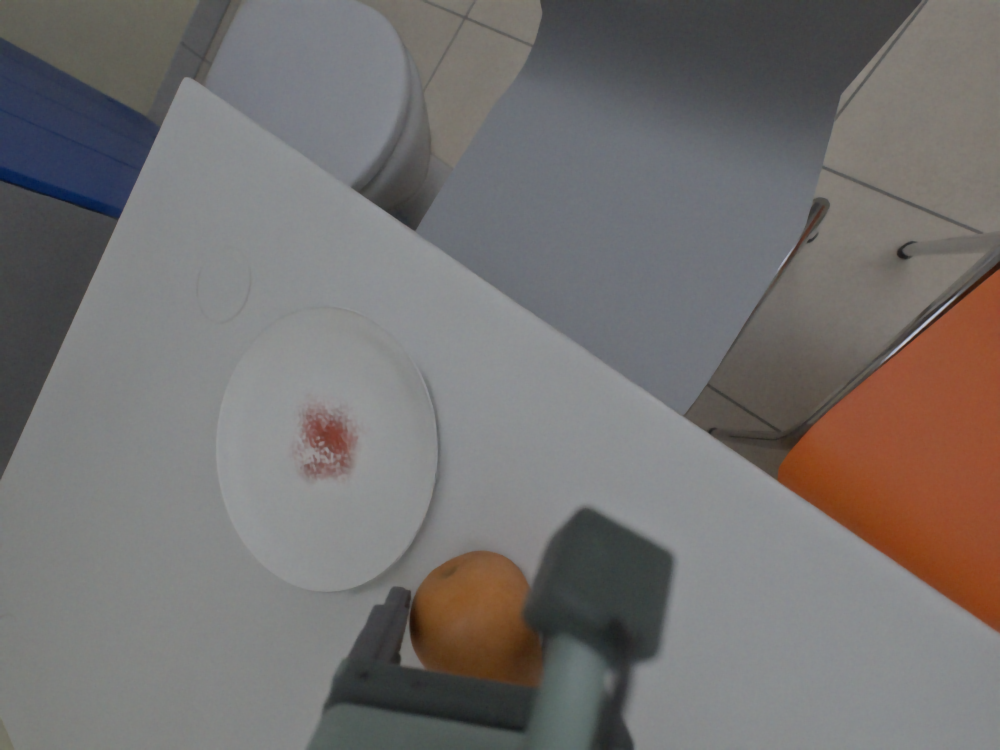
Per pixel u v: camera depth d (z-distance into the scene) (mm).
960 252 531
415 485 283
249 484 343
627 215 525
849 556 206
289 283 353
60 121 809
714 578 227
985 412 391
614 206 532
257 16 827
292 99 773
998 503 384
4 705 488
